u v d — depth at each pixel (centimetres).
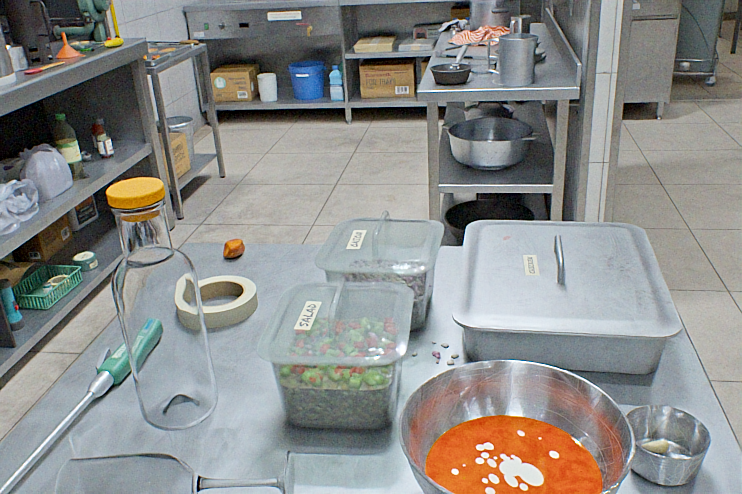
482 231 107.0
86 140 350.0
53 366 252.3
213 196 403.0
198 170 399.2
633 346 81.7
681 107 518.3
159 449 76.6
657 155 423.7
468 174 264.0
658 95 479.9
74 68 268.0
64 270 290.9
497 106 300.6
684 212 344.4
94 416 82.5
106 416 82.4
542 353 84.6
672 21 458.9
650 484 68.0
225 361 91.4
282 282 110.7
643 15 460.1
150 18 460.0
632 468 69.6
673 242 314.9
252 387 86.0
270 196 397.7
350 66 525.3
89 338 268.5
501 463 67.3
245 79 535.5
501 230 106.9
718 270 288.9
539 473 65.8
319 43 560.2
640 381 82.7
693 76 606.3
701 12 548.3
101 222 349.3
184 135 390.6
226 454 75.3
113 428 80.3
